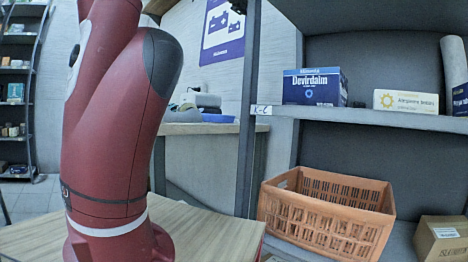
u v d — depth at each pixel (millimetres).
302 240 435
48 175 1419
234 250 275
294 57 847
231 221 374
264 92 969
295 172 716
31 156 1249
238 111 1094
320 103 448
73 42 1613
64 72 1595
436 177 391
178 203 430
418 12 331
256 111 497
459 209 276
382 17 459
